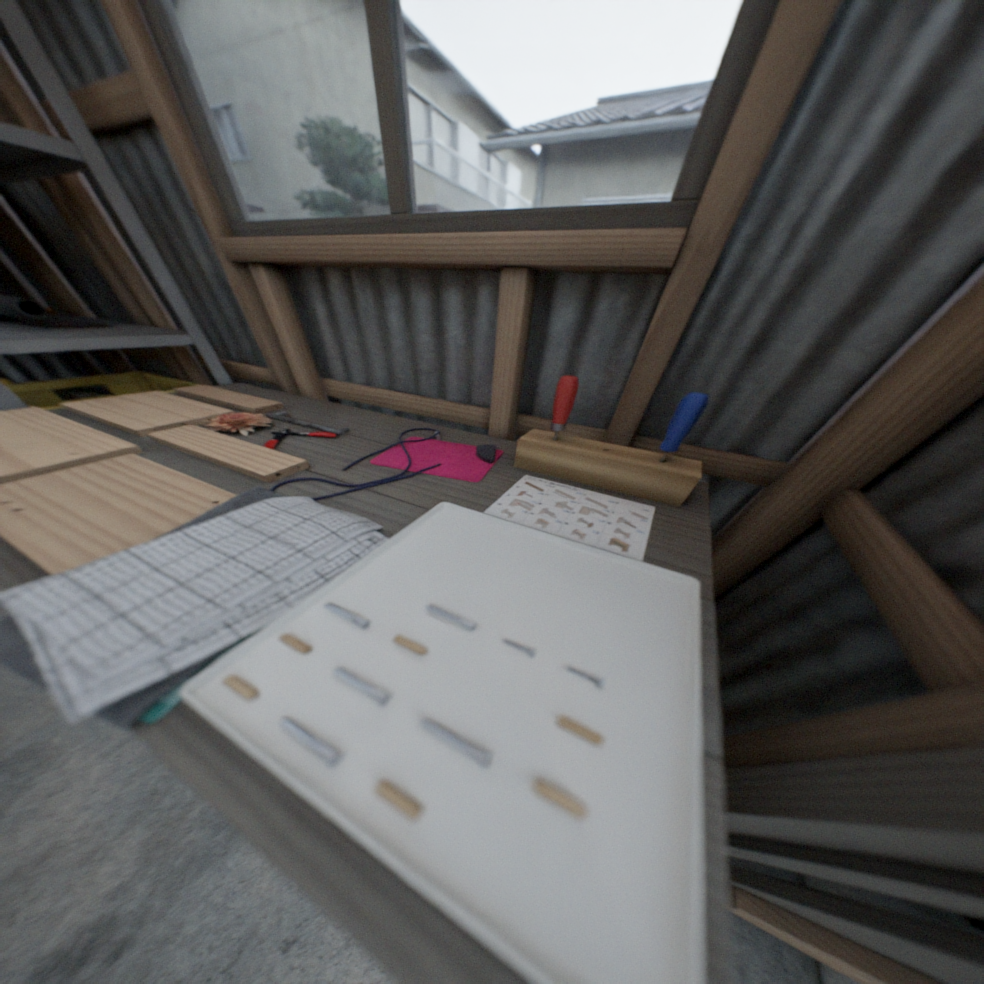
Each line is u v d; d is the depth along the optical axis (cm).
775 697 45.3
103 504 37.8
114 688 19.5
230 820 16.9
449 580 31.9
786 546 59.6
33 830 60.6
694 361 51.2
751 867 61.5
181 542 30.3
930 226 34.3
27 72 67.4
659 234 37.5
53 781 66.6
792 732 29.9
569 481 52.5
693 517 45.1
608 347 55.6
